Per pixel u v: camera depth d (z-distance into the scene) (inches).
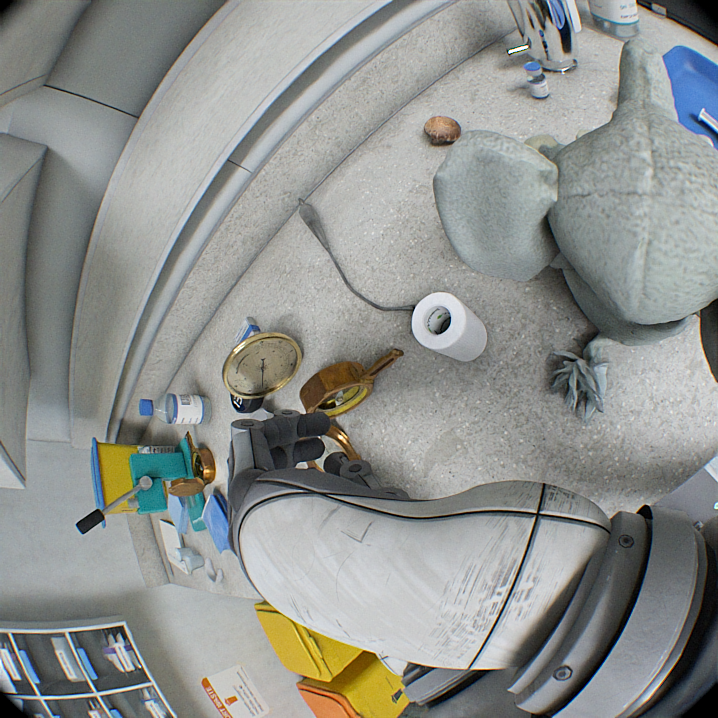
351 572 2.21
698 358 5.15
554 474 7.99
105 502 21.44
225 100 9.85
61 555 19.73
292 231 18.34
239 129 11.57
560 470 7.89
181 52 7.33
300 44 8.59
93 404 24.06
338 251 15.44
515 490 2.26
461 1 7.71
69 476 27.51
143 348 23.52
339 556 2.31
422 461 11.10
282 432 5.69
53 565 17.78
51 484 24.39
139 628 21.19
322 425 6.37
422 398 11.52
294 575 2.47
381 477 12.10
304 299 16.55
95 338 17.86
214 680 21.80
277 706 23.13
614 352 7.29
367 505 2.64
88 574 21.25
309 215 16.21
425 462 11.02
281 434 5.66
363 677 26.75
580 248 3.55
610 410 7.15
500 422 9.51
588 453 7.39
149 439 33.98
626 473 6.38
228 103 10.05
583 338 8.04
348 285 14.44
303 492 2.84
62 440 28.59
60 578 17.43
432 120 11.11
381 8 8.24
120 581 24.30
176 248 17.27
